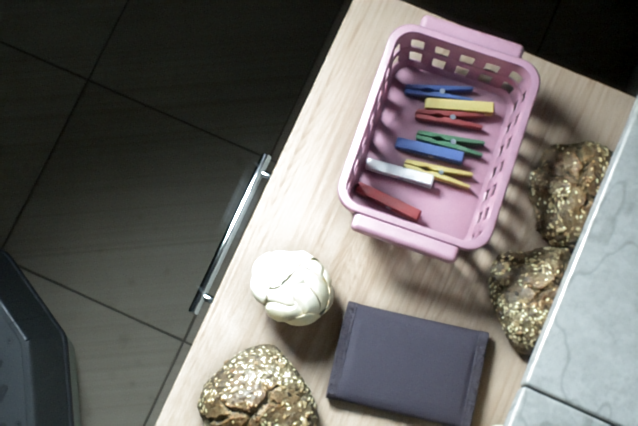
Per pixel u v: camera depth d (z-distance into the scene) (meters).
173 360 2.279
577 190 1.479
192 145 2.370
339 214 1.517
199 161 2.362
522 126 1.456
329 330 1.485
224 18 2.426
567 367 1.324
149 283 2.311
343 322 1.472
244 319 1.489
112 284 2.311
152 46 2.415
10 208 2.345
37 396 2.019
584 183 1.481
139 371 2.274
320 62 2.405
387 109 1.542
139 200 2.346
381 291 1.495
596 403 1.315
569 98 1.547
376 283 1.497
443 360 1.459
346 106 1.547
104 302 2.303
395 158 1.528
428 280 1.498
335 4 2.431
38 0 2.438
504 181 1.442
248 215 2.338
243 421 1.426
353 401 1.454
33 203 2.347
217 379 1.449
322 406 1.465
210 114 2.383
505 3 2.427
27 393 2.010
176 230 2.333
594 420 1.311
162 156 2.365
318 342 1.482
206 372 1.475
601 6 2.425
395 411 1.451
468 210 1.512
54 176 2.359
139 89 2.395
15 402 2.006
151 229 2.334
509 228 1.511
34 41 2.419
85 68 2.406
